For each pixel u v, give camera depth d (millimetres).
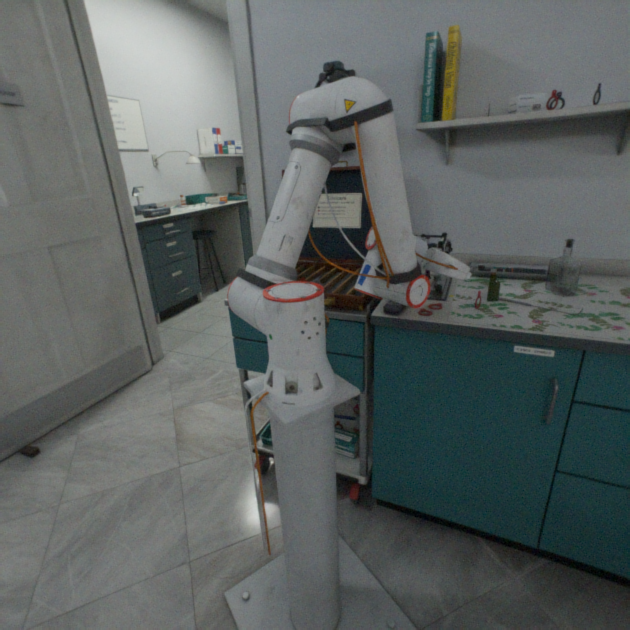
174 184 3888
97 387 2100
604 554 1022
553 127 1175
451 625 1024
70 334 1929
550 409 908
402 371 1075
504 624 1021
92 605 1125
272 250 788
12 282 1671
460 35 1118
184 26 3793
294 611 995
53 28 1706
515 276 1243
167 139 3739
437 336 995
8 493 1545
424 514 1312
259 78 1497
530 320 933
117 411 2033
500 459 1046
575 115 1036
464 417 1046
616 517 972
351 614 1047
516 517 1092
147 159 3543
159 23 3515
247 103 1538
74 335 1948
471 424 1045
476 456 1074
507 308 1013
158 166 3672
